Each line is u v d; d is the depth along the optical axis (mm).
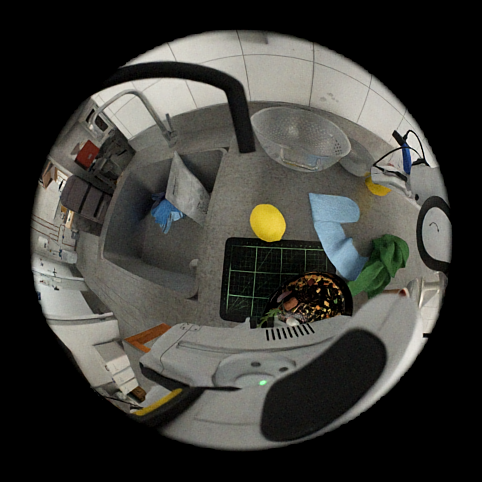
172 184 322
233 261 264
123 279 299
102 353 503
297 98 223
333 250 231
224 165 328
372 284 180
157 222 597
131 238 516
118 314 1208
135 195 501
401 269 184
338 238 243
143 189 545
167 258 566
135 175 457
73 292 772
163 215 547
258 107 287
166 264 561
